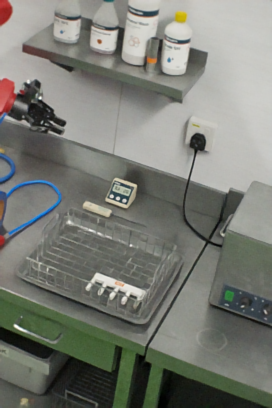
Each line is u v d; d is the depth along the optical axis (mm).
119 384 2183
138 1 2074
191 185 2470
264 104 2245
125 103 2433
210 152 2404
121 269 2244
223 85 2266
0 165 2590
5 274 2166
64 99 2516
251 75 2213
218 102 2302
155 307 2099
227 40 2186
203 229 2444
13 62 2519
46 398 2653
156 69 2171
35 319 2173
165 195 2530
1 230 2319
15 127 2630
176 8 2195
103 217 2431
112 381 2755
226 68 2234
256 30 2134
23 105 2198
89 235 2350
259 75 2203
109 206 2481
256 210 2085
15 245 2272
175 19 2098
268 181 2375
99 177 2599
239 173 2401
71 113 2534
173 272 2254
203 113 2342
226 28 2167
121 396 2208
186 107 2355
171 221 2457
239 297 2094
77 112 2523
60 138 2581
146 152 2498
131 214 2461
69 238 2327
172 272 2258
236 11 2128
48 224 2370
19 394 2651
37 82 2183
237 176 2410
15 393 2652
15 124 2623
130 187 2487
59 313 2079
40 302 2095
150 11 2089
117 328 2053
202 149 2346
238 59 2203
